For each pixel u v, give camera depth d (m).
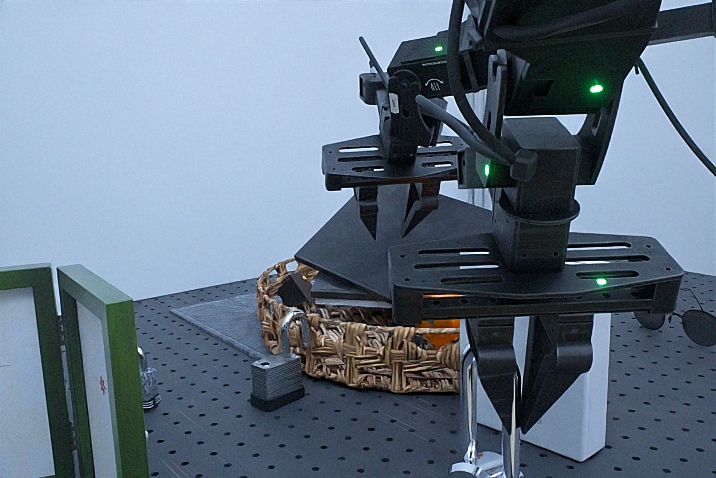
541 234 0.349
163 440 0.606
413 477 0.534
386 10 1.271
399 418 0.635
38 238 0.961
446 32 0.601
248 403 0.677
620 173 1.213
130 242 1.040
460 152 0.442
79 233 0.994
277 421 0.636
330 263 0.838
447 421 0.626
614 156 1.218
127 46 0.998
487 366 0.368
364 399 0.678
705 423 0.608
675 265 0.364
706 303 0.962
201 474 0.547
